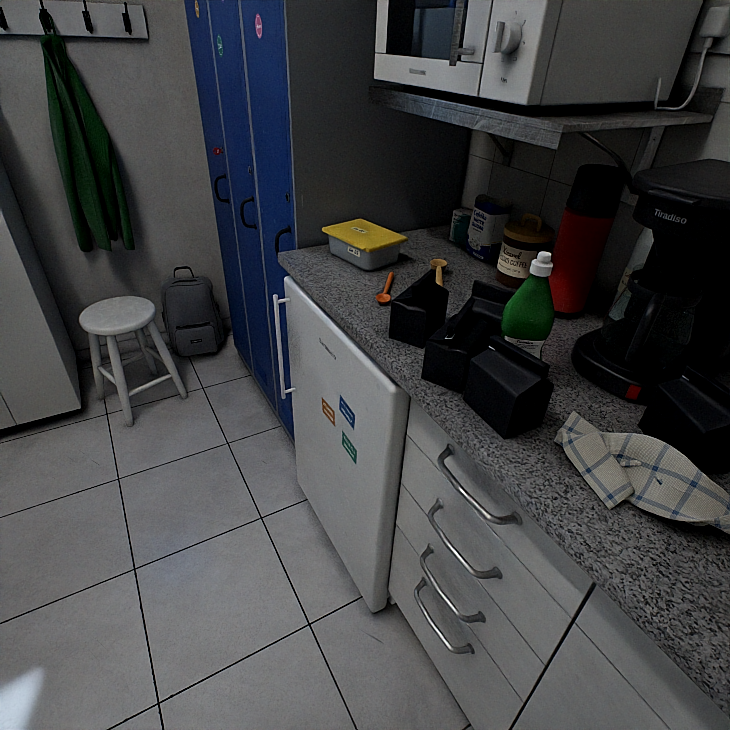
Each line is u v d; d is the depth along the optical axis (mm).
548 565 667
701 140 855
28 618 1328
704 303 791
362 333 917
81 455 1833
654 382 748
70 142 1764
